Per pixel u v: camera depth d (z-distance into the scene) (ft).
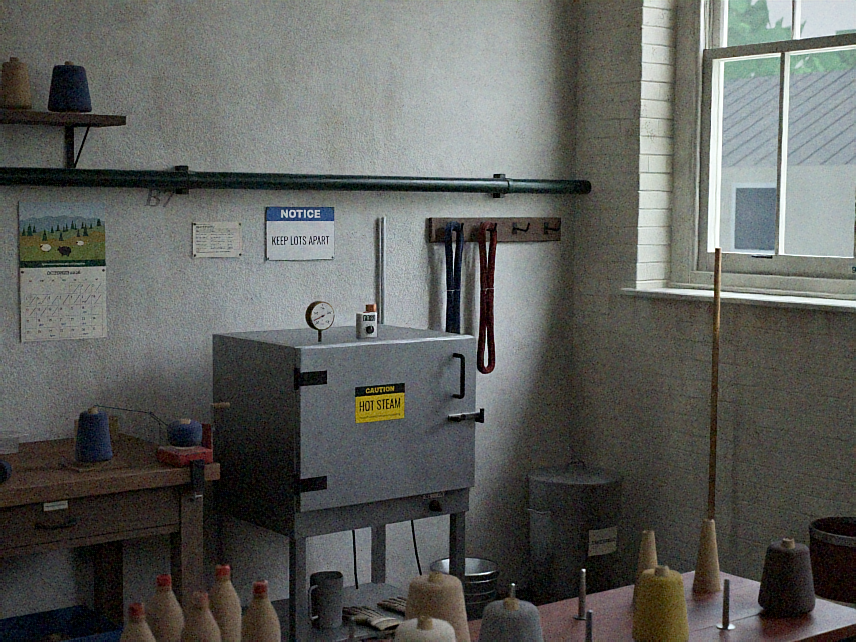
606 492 17.873
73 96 14.531
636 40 18.683
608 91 19.147
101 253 15.482
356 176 17.141
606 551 17.993
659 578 9.563
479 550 19.180
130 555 15.987
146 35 15.627
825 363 16.492
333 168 17.267
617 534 18.197
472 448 15.833
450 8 18.180
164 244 15.953
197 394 16.354
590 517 17.818
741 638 9.893
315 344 14.675
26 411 15.108
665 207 19.097
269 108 16.653
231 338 15.464
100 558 15.449
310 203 17.102
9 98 14.210
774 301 16.865
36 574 15.317
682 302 18.246
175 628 8.241
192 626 7.873
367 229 17.645
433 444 15.486
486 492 19.178
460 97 18.390
